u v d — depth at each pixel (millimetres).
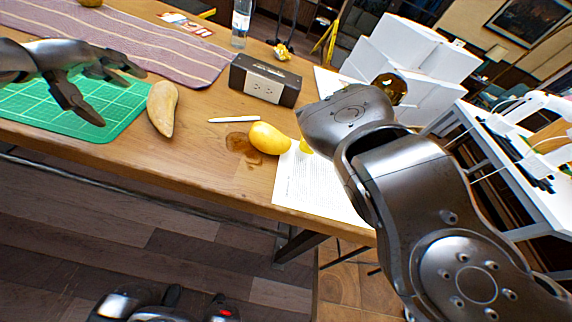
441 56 1993
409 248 92
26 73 263
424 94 2169
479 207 2194
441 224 90
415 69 2139
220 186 385
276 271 1158
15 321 750
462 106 1543
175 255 1053
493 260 78
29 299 796
